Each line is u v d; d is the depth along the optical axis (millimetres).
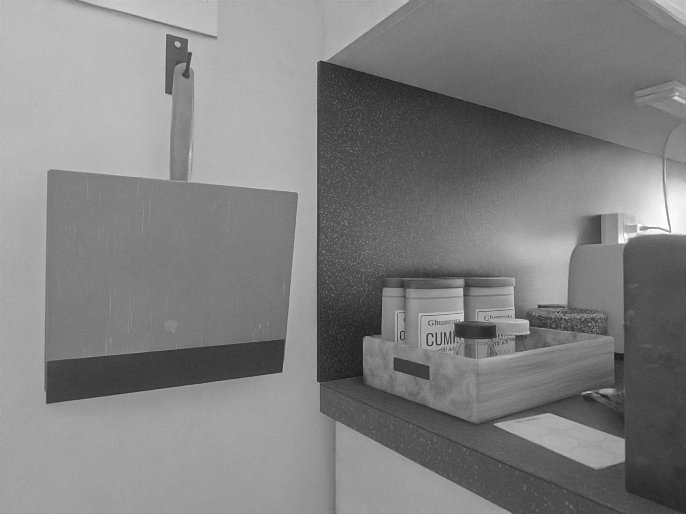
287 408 590
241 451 555
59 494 453
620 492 309
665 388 289
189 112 488
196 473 526
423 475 454
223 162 551
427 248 716
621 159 1049
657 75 662
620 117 852
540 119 867
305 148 612
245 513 556
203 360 500
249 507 559
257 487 565
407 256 694
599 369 572
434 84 701
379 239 666
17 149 440
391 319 582
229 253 496
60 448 454
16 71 441
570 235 929
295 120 605
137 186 437
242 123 565
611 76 667
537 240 869
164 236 457
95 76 478
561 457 368
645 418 299
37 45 451
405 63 628
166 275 464
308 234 612
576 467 349
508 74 663
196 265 479
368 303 653
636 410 303
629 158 1069
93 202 419
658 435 292
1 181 433
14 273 437
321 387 603
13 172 438
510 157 831
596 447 384
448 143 746
